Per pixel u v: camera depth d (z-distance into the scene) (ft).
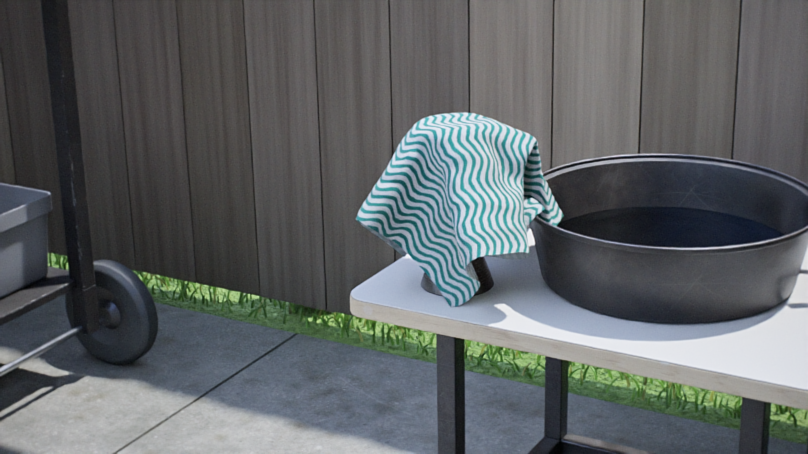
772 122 6.841
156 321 7.907
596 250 4.977
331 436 7.244
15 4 8.973
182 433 7.305
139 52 8.604
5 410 7.583
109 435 7.300
